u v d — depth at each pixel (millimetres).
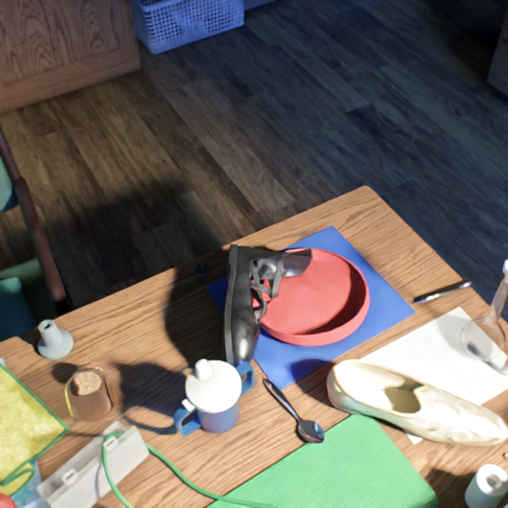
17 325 1438
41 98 2839
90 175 2516
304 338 1081
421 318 1145
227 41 3141
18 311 1456
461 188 2426
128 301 1183
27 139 2671
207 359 1098
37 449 994
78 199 2428
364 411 992
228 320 1035
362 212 1322
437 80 2890
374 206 1333
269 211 2366
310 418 1023
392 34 3152
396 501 930
